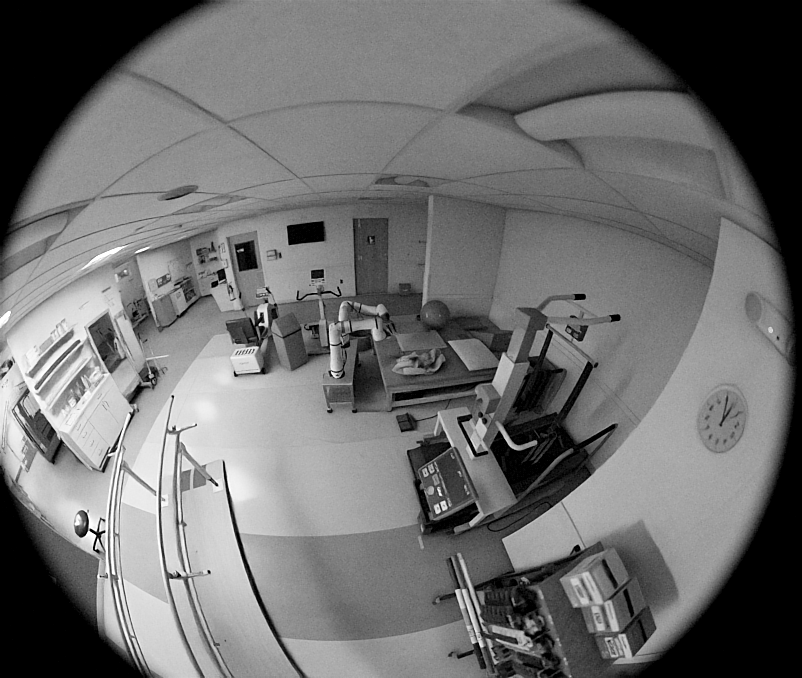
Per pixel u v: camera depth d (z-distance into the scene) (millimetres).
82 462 1077
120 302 2246
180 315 5527
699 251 406
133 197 408
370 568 1343
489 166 885
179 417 2428
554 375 2407
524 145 494
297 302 5911
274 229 4751
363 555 1438
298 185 1565
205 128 262
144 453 1784
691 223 263
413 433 2552
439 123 468
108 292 1889
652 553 272
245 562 1200
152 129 133
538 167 681
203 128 257
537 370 1561
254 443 2300
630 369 1451
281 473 2035
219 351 3889
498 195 1846
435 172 1240
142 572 605
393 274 6083
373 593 1158
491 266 3472
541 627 298
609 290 1604
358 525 1668
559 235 2095
